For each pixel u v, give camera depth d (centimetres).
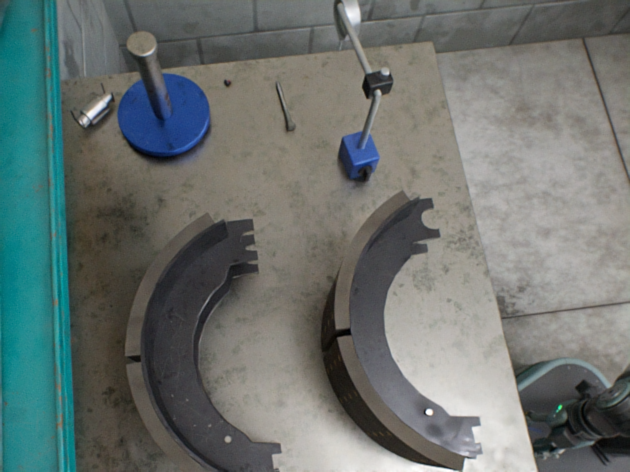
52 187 53.5
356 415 75.0
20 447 48.3
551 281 181.5
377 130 93.2
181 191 89.8
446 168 91.5
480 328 84.6
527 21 193.1
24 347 50.6
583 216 187.7
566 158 193.3
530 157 193.2
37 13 60.1
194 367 70.3
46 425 48.9
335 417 80.8
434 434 68.3
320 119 93.6
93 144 91.8
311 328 84.2
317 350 83.3
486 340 84.1
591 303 179.7
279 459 79.2
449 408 81.4
